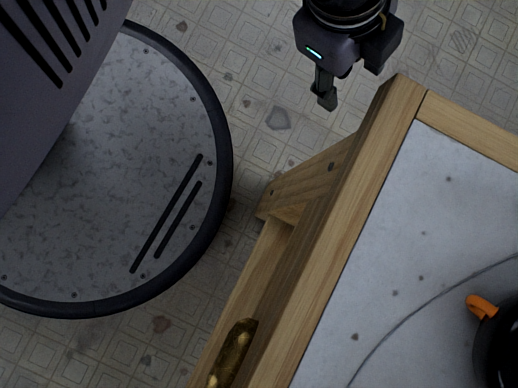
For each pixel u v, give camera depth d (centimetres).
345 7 42.5
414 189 49.8
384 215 49.3
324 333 47.9
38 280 98.4
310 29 47.1
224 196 104.1
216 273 128.3
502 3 142.0
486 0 141.5
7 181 26.9
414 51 138.1
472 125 51.0
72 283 99.1
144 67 103.2
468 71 139.6
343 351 48.0
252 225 130.1
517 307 44.5
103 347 124.0
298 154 132.6
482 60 140.3
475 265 50.1
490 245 50.4
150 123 102.7
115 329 124.6
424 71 138.1
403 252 49.3
